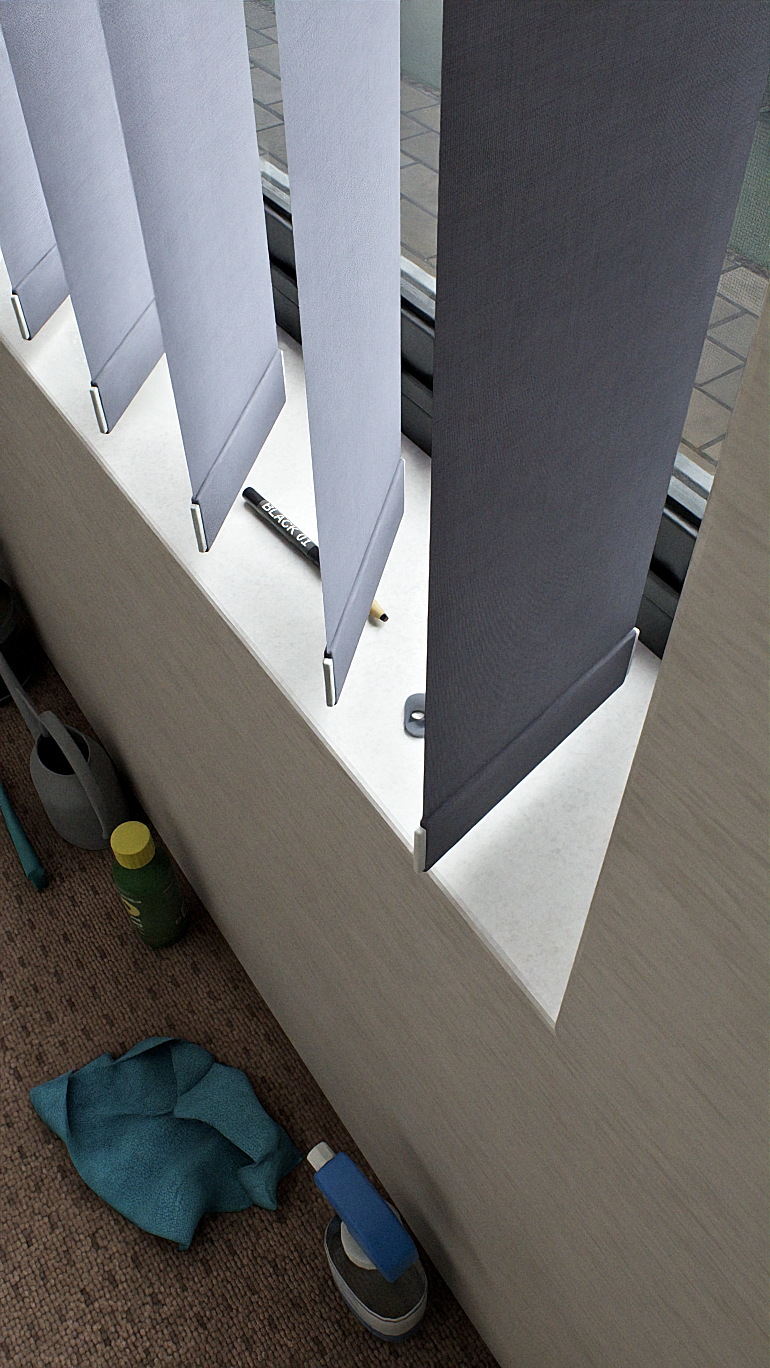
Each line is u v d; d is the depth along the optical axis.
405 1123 0.682
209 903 1.041
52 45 0.444
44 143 0.453
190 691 0.638
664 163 0.246
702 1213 0.324
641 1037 0.303
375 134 0.344
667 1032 0.287
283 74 0.251
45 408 0.629
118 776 1.195
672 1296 0.384
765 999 0.236
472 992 0.425
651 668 0.469
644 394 0.308
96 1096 0.954
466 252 0.209
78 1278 0.862
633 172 0.238
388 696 0.460
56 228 0.475
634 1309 0.434
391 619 0.490
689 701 0.210
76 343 0.648
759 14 0.241
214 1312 0.845
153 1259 0.872
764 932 0.224
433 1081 0.557
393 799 0.426
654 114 0.232
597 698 0.426
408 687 0.464
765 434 0.162
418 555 0.518
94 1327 0.839
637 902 0.268
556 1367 0.630
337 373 0.351
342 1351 0.826
